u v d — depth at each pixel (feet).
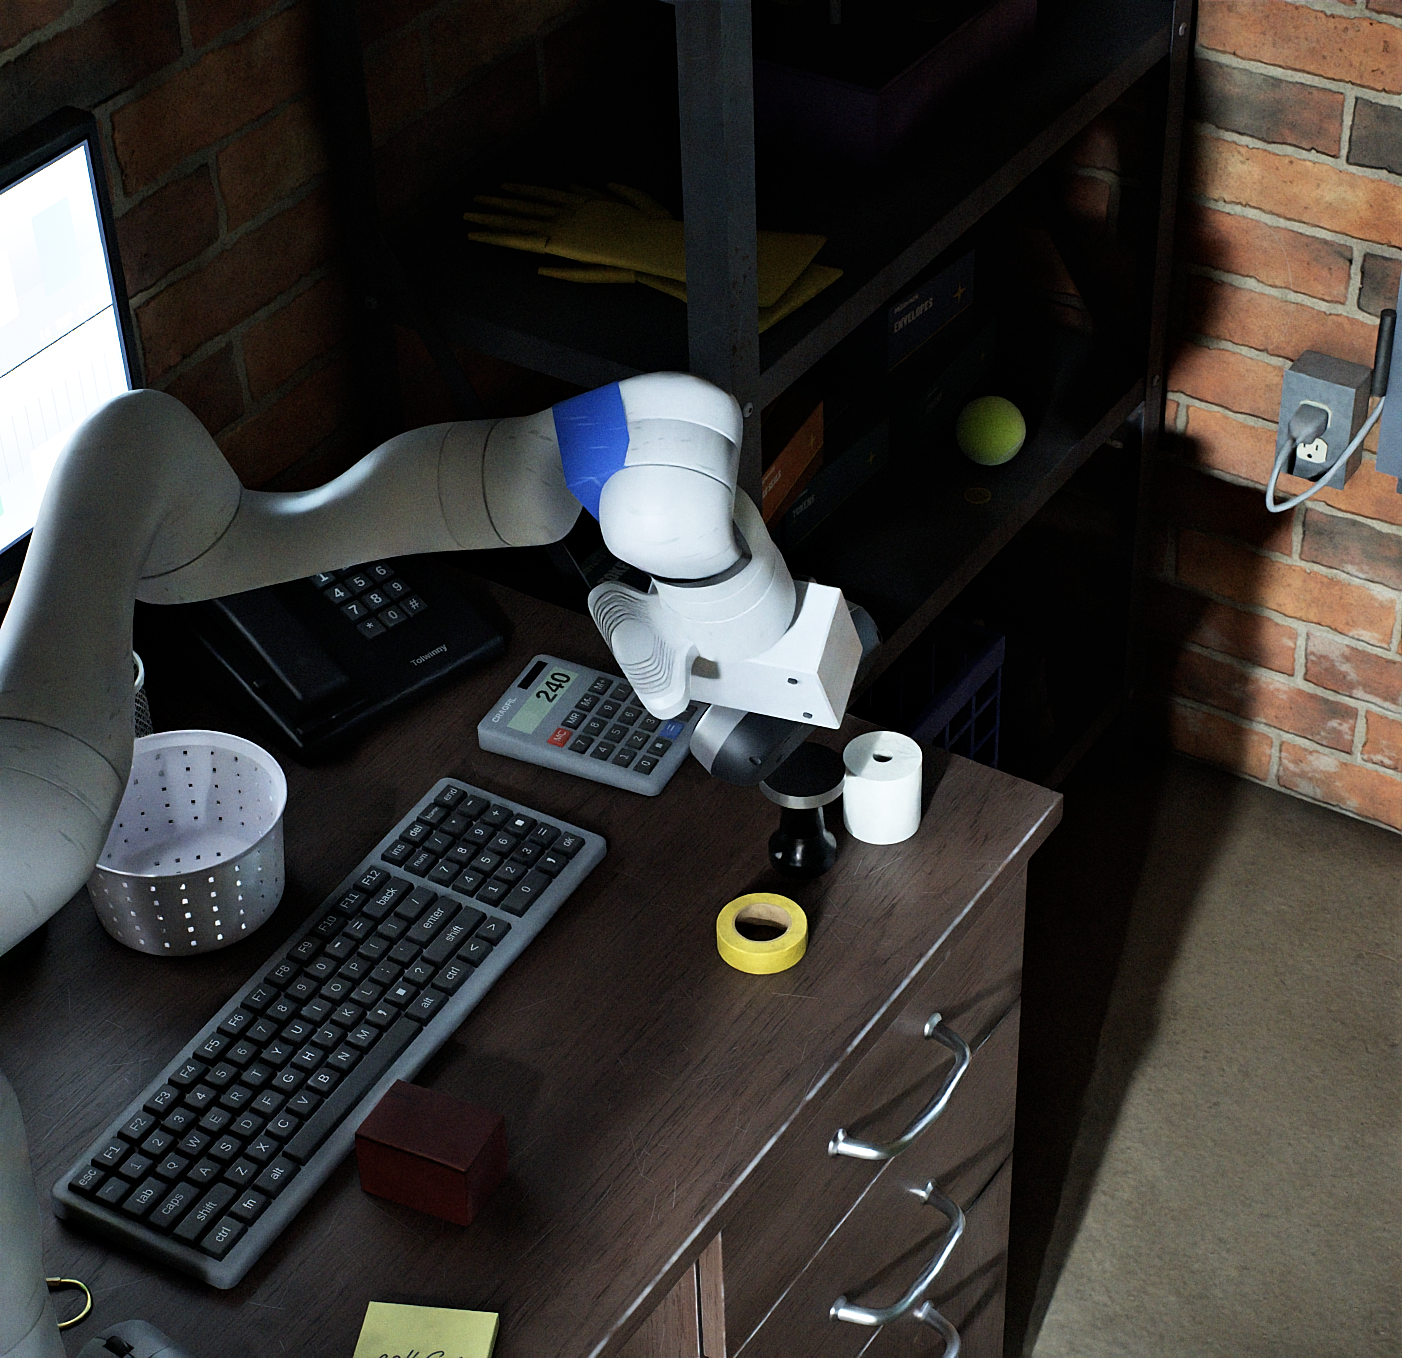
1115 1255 8.733
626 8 8.339
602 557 8.282
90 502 5.171
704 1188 5.773
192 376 7.205
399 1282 5.603
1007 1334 8.509
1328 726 10.108
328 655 6.846
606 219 7.606
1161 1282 8.647
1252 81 8.876
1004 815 6.637
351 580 7.128
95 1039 6.142
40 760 4.844
